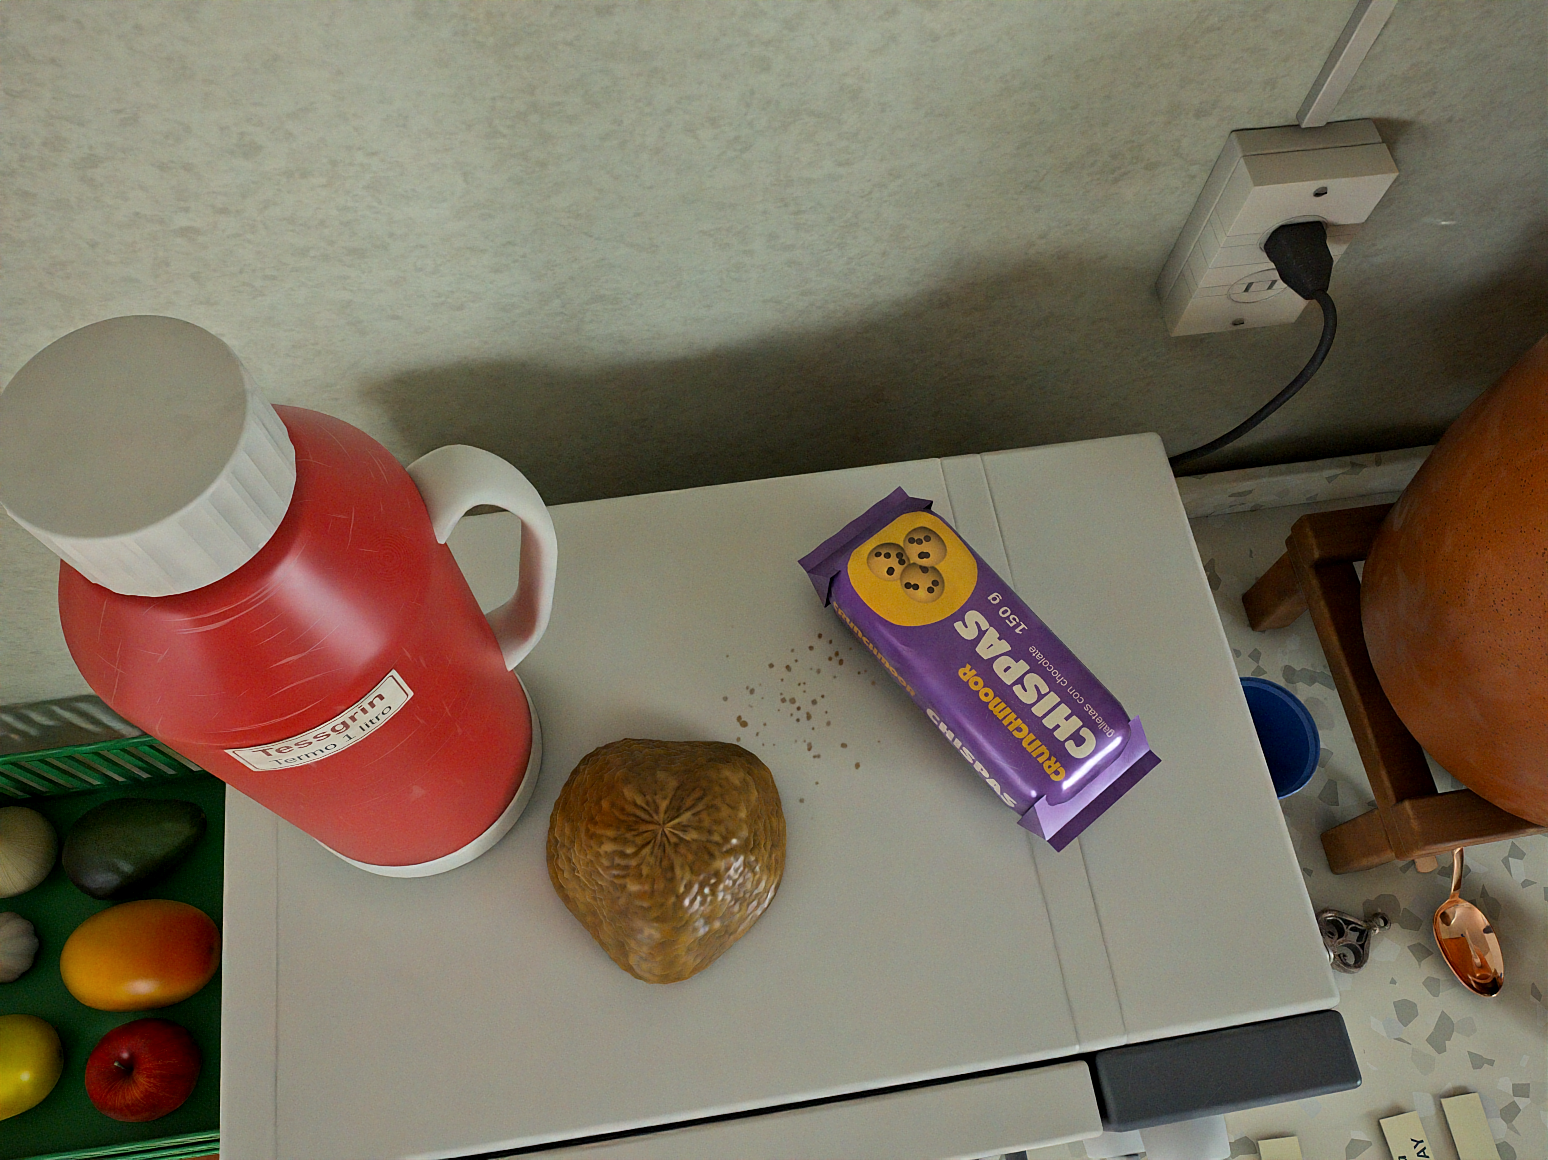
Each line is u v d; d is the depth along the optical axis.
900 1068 0.466
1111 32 0.476
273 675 0.299
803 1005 0.474
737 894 0.468
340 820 0.394
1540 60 0.526
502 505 0.350
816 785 0.510
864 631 0.507
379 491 0.319
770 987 0.477
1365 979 0.735
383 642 0.315
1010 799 0.484
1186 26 0.478
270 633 0.292
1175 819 0.508
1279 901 0.495
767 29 0.449
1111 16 0.468
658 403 0.675
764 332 0.628
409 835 0.430
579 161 0.496
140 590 0.273
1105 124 0.524
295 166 0.474
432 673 0.349
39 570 0.739
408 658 0.329
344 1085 0.458
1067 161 0.542
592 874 0.462
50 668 0.874
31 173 0.455
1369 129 0.541
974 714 0.480
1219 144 0.547
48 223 0.480
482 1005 0.471
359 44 0.427
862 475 0.571
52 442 0.256
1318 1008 0.480
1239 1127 0.700
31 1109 0.908
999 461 0.575
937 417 0.739
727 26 0.445
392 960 0.477
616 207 0.525
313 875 0.490
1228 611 0.833
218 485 0.254
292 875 0.490
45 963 0.952
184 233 0.498
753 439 0.729
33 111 0.430
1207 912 0.492
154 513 0.250
